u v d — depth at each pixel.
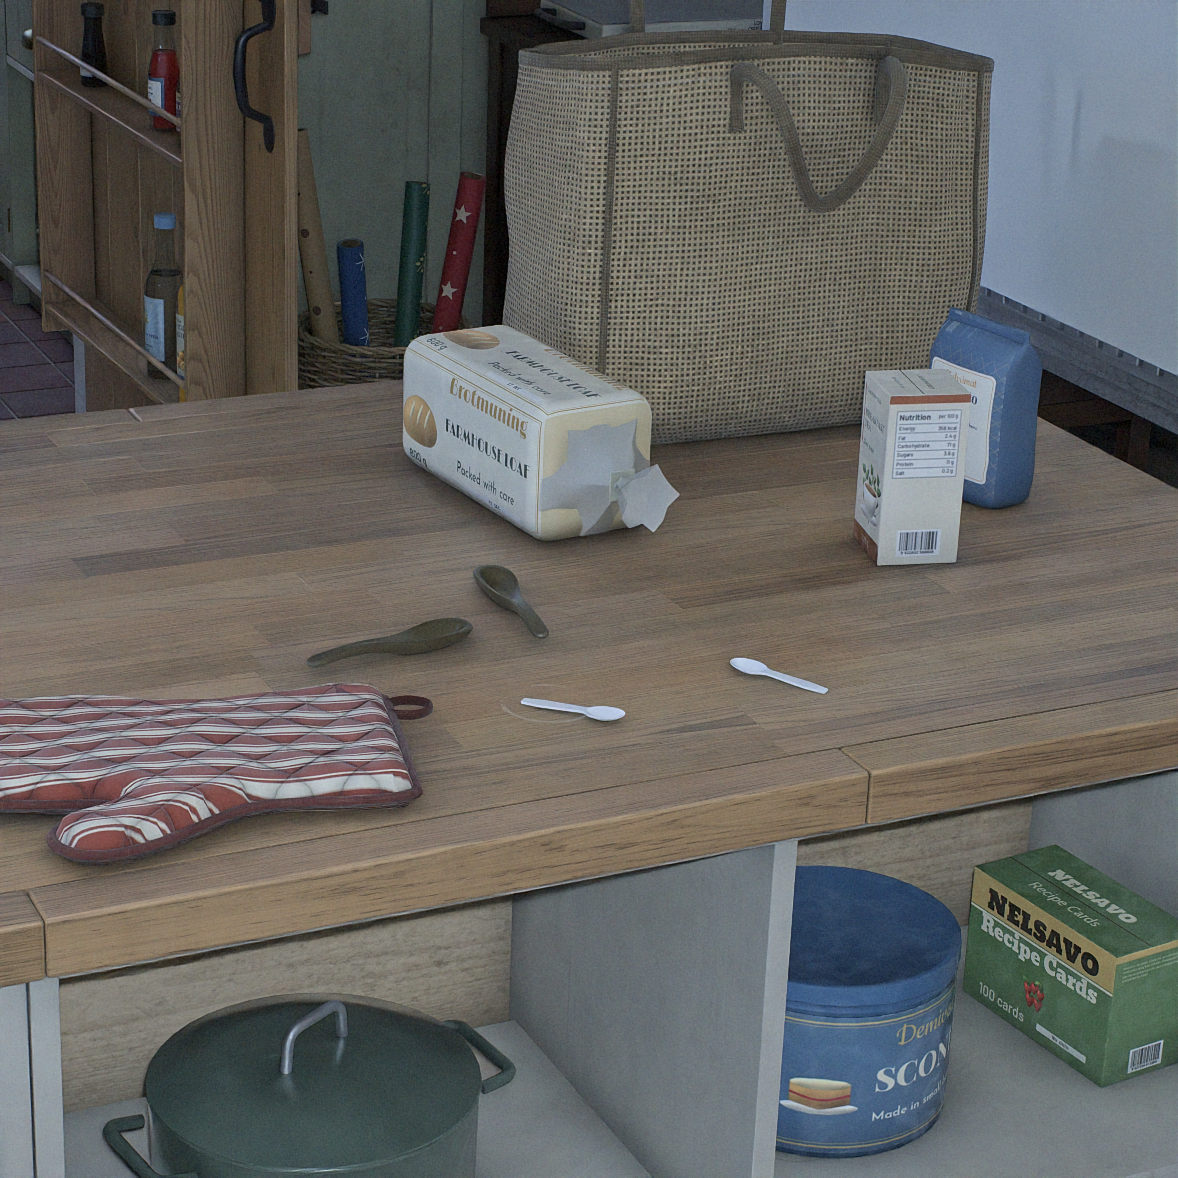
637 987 2.146
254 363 4.078
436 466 2.363
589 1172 2.169
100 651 2.025
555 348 2.455
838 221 2.472
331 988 2.302
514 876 1.790
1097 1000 2.295
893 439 2.203
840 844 2.482
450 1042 2.112
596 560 2.229
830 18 3.261
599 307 2.419
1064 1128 2.252
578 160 2.383
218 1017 2.131
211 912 1.702
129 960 1.689
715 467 2.447
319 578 2.172
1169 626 2.146
